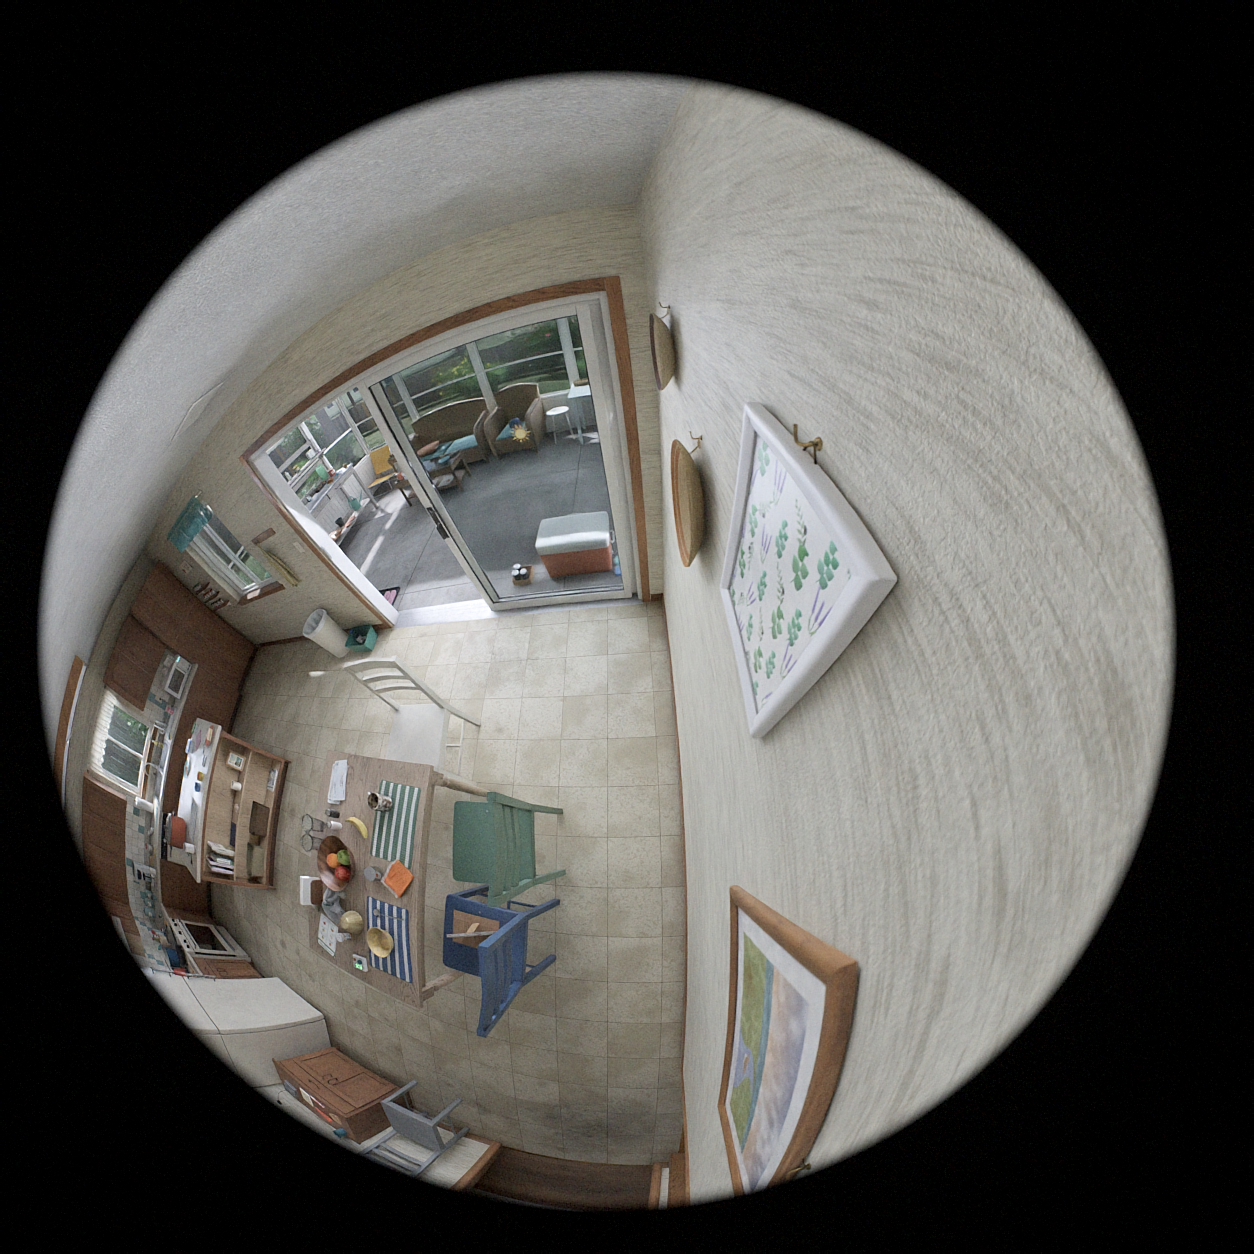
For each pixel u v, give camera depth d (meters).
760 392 0.287
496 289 0.790
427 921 1.476
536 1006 1.156
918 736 0.134
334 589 2.321
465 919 1.154
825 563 0.224
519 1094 0.697
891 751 0.159
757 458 0.325
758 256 0.161
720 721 0.720
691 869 1.271
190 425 0.455
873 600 0.166
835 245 0.075
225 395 0.570
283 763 2.074
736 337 0.296
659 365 0.798
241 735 2.437
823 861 0.227
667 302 0.594
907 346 0.081
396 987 0.737
